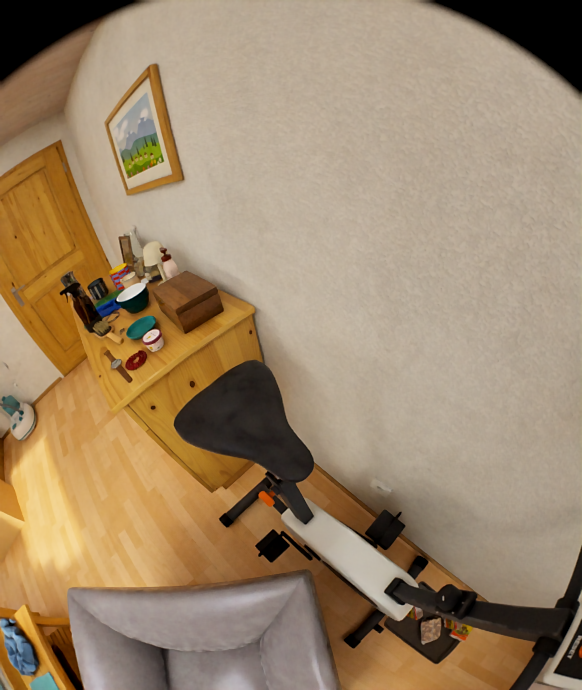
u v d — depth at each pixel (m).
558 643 0.087
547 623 0.117
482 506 0.542
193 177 0.521
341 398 0.765
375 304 0.454
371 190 0.294
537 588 0.470
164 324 0.768
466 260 0.269
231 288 0.811
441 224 0.260
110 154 0.678
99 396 1.872
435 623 0.803
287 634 0.423
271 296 0.684
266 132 0.305
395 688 0.670
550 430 0.293
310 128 0.259
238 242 0.614
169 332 0.737
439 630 0.781
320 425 1.001
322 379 0.777
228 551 1.166
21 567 1.046
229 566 1.123
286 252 0.524
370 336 0.520
